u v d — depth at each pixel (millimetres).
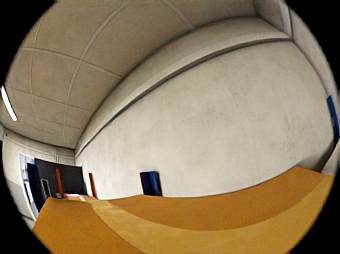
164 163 385
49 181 568
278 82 180
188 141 348
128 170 499
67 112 824
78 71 475
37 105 401
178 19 341
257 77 233
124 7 194
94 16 162
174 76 429
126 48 481
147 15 291
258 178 199
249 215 51
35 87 228
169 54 480
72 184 964
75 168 1136
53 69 291
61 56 259
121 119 608
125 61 576
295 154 126
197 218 87
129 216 104
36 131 734
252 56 238
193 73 378
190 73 386
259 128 225
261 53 210
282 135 172
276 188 62
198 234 54
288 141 154
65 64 345
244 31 241
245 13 173
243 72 264
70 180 962
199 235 52
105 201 162
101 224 65
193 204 135
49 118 723
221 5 188
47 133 1000
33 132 682
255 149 224
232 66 289
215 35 336
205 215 89
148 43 487
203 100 340
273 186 72
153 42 487
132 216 105
